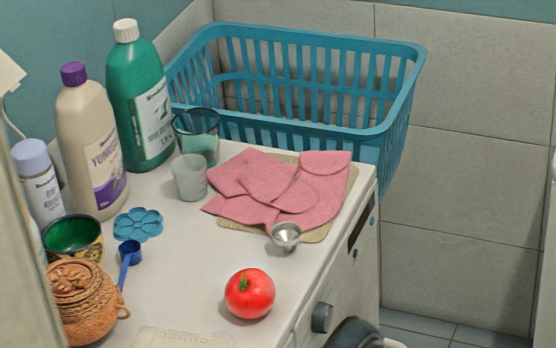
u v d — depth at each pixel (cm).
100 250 149.9
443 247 240.4
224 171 169.4
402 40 210.8
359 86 222.3
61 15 170.3
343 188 164.0
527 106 207.9
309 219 158.1
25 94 164.6
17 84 150.7
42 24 165.6
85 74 152.1
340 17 213.6
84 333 134.3
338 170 167.5
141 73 163.5
